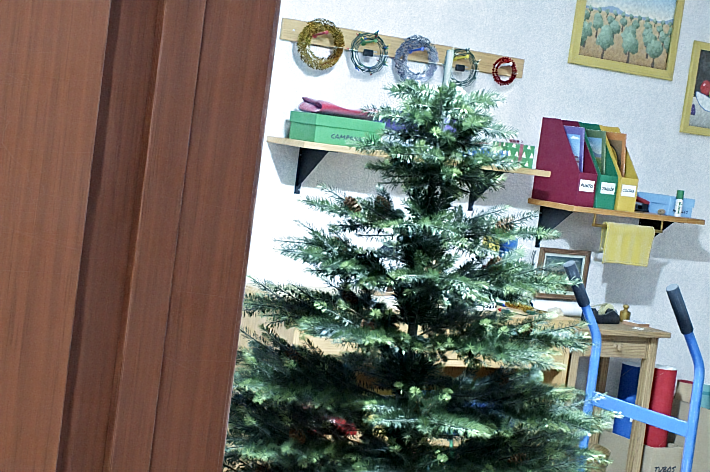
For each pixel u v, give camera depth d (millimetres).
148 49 906
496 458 3014
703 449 5613
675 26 5618
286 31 4734
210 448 967
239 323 982
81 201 851
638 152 5630
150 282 916
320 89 4851
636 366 5592
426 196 3061
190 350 949
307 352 3173
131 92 904
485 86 5205
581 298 3848
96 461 925
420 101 3023
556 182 5259
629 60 5532
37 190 837
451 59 3058
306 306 3130
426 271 2829
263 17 945
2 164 825
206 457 966
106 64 893
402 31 4990
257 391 2824
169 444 950
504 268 3287
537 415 2920
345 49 4861
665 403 5485
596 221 5564
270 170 4792
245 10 938
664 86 5656
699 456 5627
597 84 5477
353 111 4648
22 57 823
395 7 4963
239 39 938
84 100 844
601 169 5248
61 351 857
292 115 4714
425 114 2973
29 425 853
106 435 926
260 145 972
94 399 918
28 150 831
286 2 4741
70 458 915
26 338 845
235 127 945
